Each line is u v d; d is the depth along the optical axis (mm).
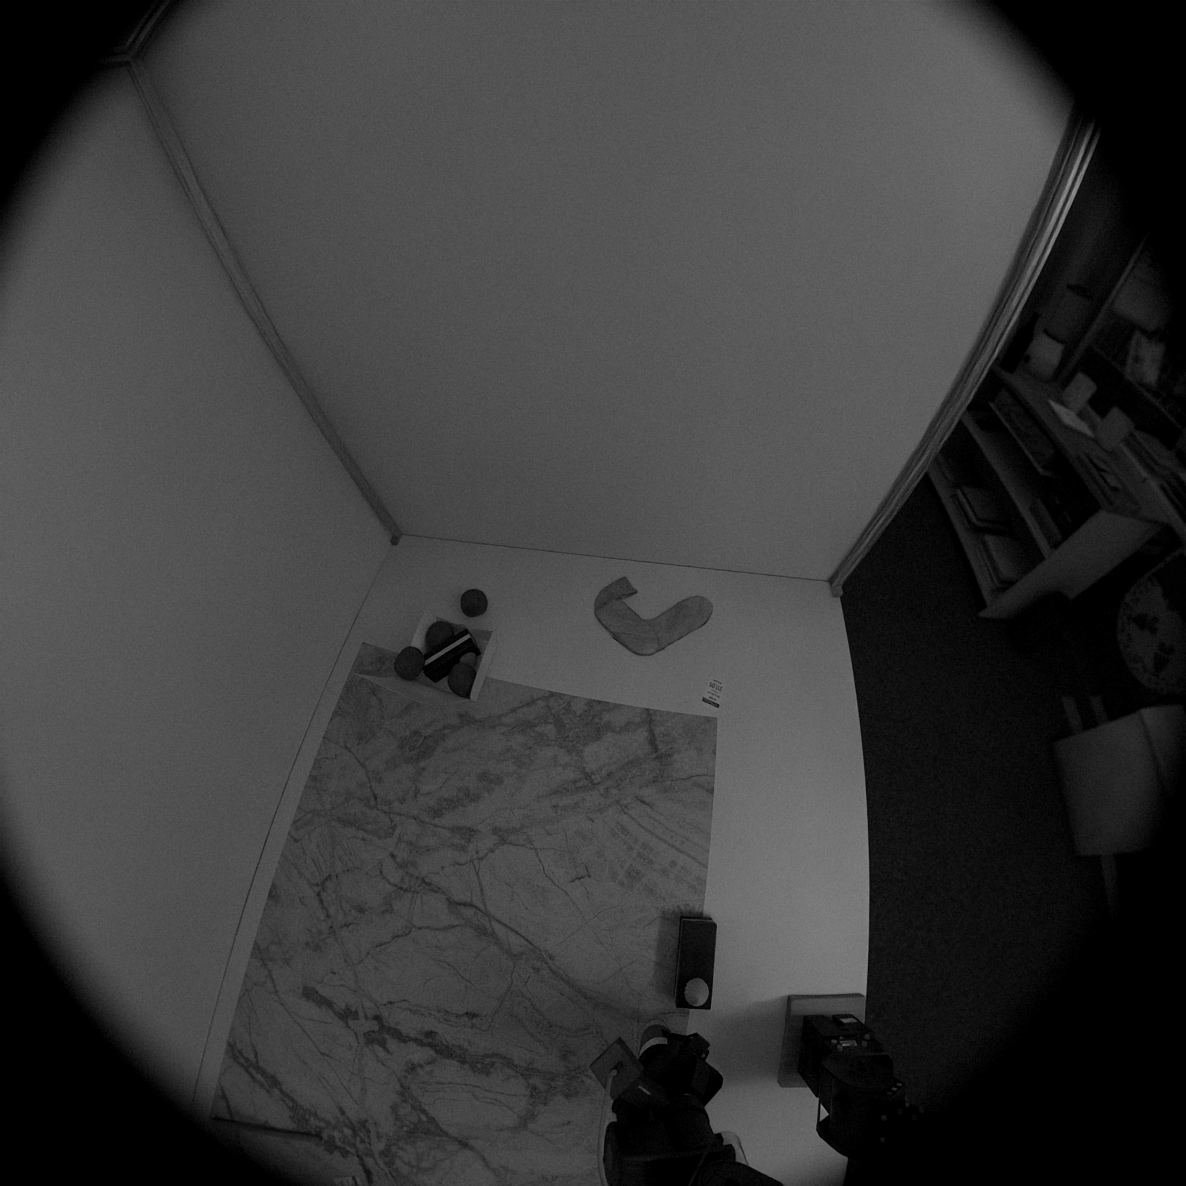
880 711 1114
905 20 119
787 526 635
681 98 232
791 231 297
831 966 342
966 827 791
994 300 252
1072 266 792
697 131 252
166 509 388
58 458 231
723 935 408
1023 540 1235
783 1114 227
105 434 287
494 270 407
